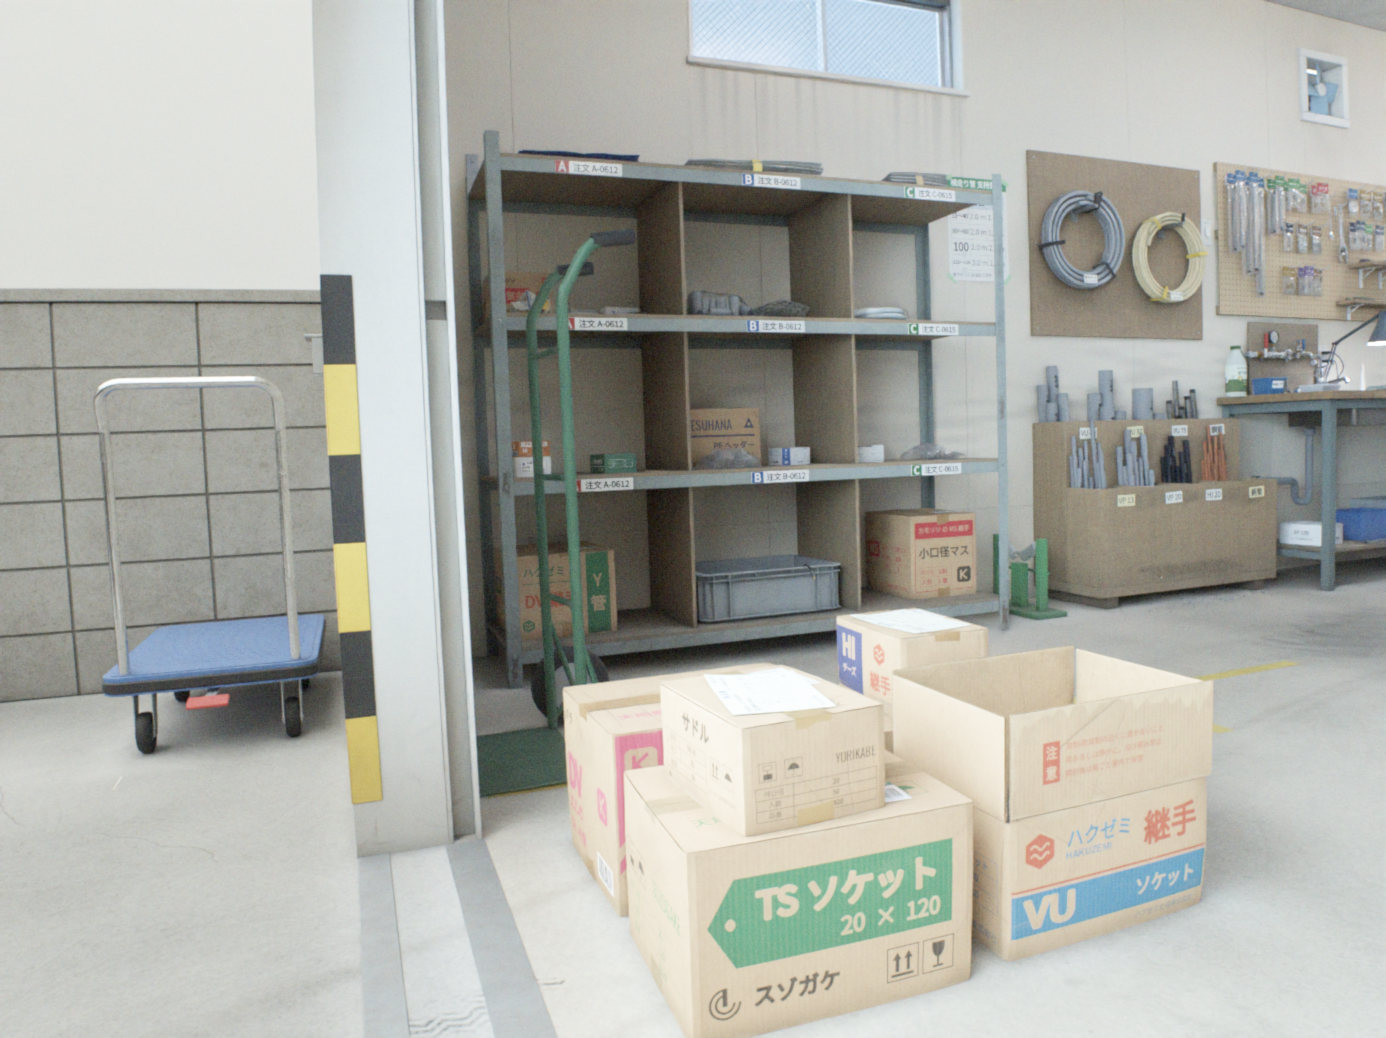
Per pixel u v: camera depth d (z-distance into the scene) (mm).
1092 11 3990
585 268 2279
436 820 1650
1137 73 4092
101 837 1708
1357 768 1837
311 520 3010
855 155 3621
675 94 3358
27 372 2706
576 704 1548
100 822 1782
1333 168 4568
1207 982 1140
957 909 1162
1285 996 1097
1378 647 2845
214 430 2901
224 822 1778
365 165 1553
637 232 3318
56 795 1933
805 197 3252
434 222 1631
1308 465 4246
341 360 1555
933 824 1142
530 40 3169
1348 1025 1030
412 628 1620
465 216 3127
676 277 2960
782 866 1080
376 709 1605
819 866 1095
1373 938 1209
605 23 3255
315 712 2562
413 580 1616
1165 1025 1059
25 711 2623
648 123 3329
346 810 1833
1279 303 4435
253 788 1966
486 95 3129
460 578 1669
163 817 1806
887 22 3754
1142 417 4055
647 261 3229
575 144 3242
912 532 3370
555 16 3194
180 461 2866
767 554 3577
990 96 3825
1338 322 4627
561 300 1916
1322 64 4538
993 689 1523
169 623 2883
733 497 3517
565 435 1936
